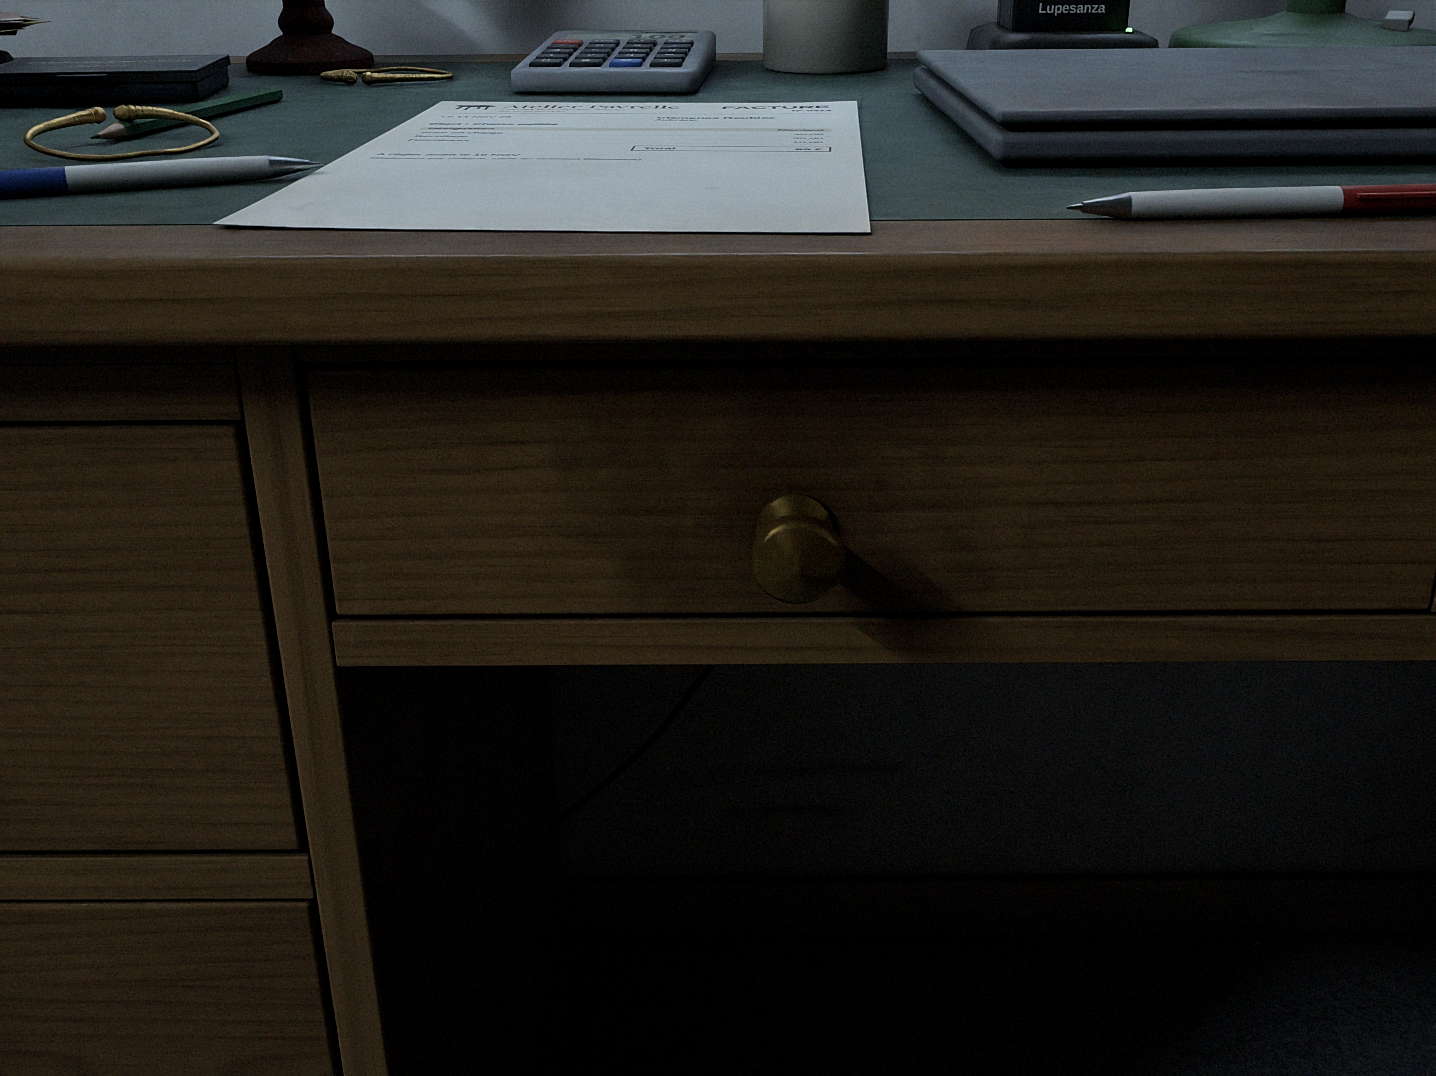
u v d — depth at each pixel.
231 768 0.530
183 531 0.491
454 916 0.731
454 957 0.731
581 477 0.483
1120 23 0.835
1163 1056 1.160
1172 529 0.490
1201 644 0.509
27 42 0.991
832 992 1.230
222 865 0.548
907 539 0.492
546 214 0.477
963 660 0.511
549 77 0.760
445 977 0.707
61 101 0.738
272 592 0.501
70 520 0.489
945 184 0.527
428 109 0.707
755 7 0.981
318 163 0.546
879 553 0.494
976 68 0.668
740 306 0.433
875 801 1.247
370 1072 0.591
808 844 1.266
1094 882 1.271
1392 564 0.496
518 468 0.481
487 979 0.830
